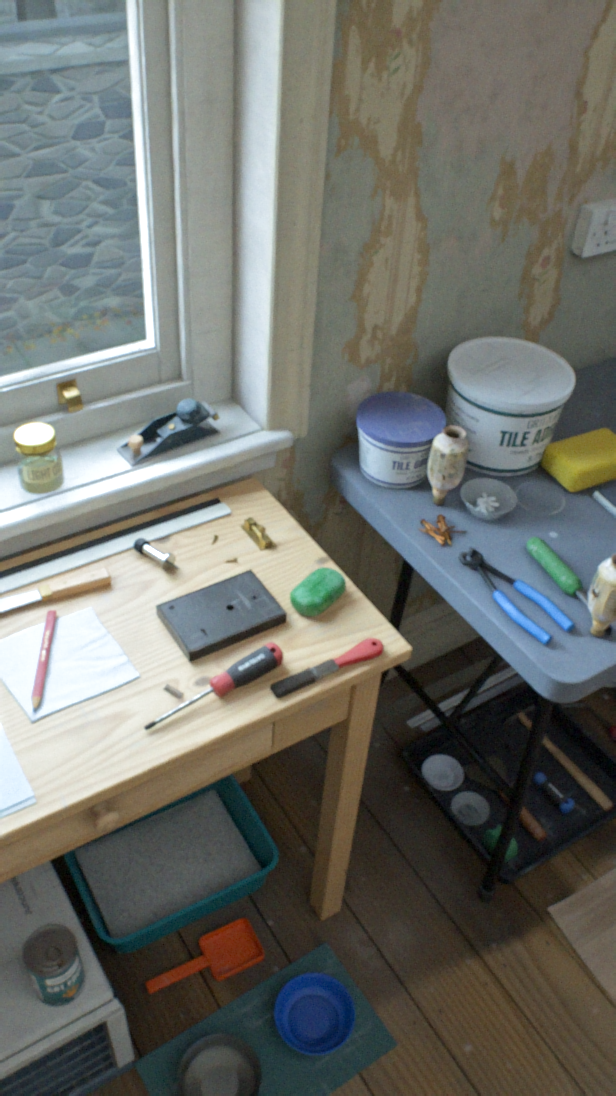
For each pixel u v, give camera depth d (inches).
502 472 61.93
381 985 66.98
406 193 54.83
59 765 43.75
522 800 66.13
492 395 58.25
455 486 57.98
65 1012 53.34
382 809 77.89
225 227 54.32
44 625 50.19
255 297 55.22
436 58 50.18
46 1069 61.24
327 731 83.55
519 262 63.80
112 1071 60.43
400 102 50.70
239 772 77.77
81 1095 59.95
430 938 69.79
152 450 56.85
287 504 66.19
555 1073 63.00
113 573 53.47
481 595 53.71
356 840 75.62
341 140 50.18
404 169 53.66
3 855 43.66
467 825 76.98
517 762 81.90
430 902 71.95
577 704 86.09
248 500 58.96
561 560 54.75
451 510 59.28
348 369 61.23
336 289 56.48
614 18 55.05
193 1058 61.78
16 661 48.23
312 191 50.33
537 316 68.44
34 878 59.38
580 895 72.68
